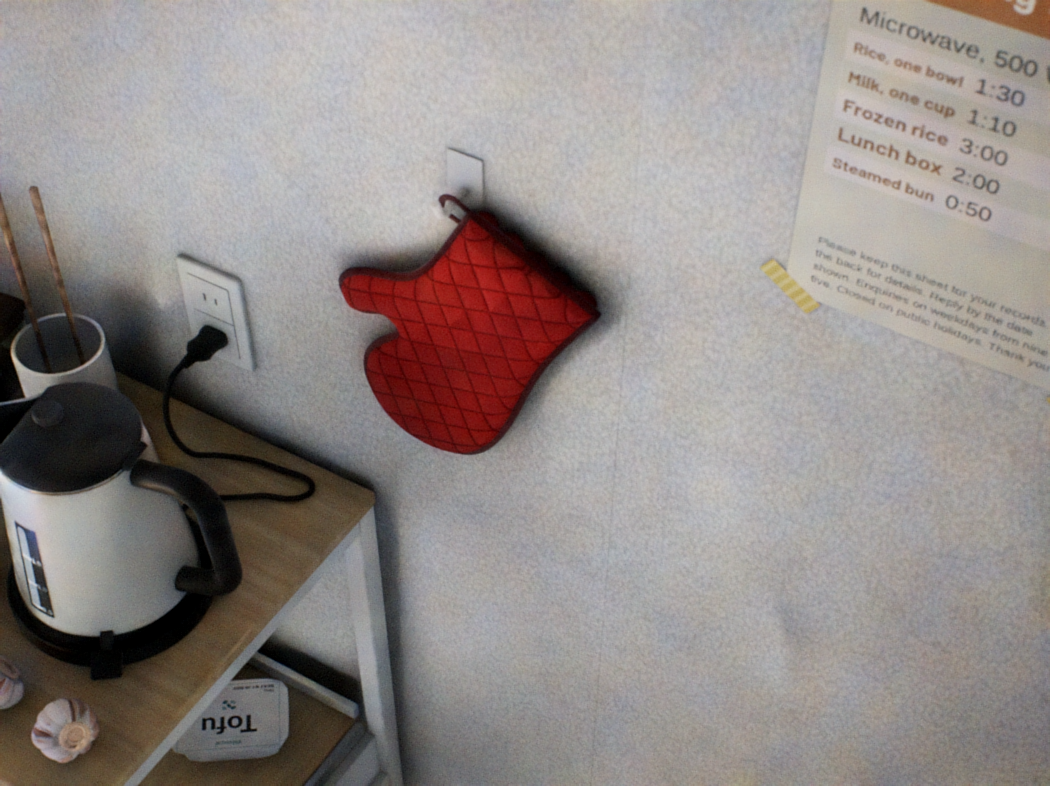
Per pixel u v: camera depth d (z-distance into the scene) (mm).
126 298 1590
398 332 1356
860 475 1210
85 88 1390
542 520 1472
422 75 1166
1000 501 1152
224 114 1315
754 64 1006
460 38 1121
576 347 1282
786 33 978
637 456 1336
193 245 1466
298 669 1968
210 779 1824
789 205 1069
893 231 1036
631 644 1536
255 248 1419
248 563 1508
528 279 1208
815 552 1300
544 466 1414
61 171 1498
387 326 1395
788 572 1336
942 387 1107
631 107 1083
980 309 1042
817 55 977
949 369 1093
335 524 1539
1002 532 1172
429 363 1346
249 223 1398
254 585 1491
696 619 1451
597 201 1160
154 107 1357
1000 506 1155
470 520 1536
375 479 1575
